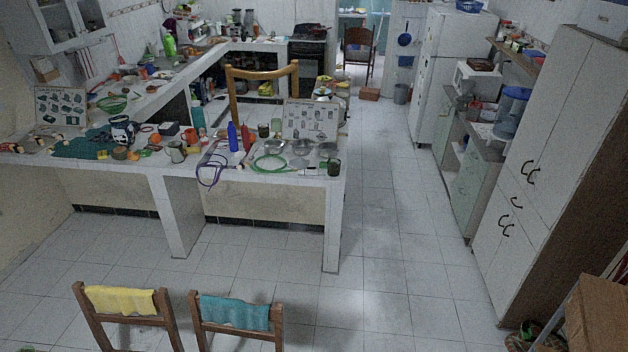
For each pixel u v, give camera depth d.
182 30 4.667
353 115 5.117
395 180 3.749
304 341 2.236
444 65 3.704
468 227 2.850
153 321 1.578
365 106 5.400
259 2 5.077
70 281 2.594
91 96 3.195
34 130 2.568
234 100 3.731
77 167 2.315
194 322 1.546
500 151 2.552
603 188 1.637
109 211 3.205
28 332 2.258
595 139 1.536
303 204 2.912
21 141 2.491
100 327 1.651
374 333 2.288
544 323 2.256
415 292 2.560
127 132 2.330
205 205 3.041
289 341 2.234
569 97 1.738
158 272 2.676
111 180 2.992
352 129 4.739
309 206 2.918
